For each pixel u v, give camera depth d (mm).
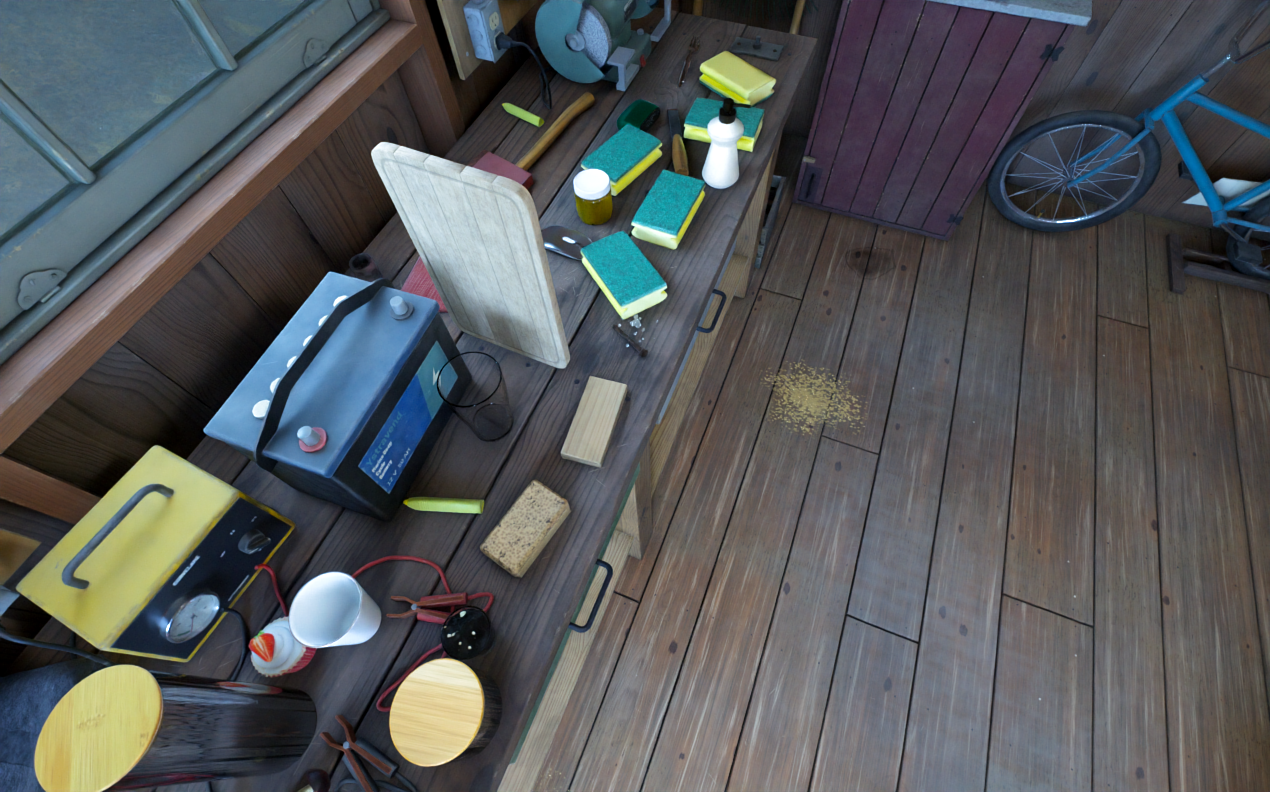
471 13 1162
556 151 1264
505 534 803
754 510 1762
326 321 733
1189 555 1661
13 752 686
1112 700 1484
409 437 831
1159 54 1918
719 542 1716
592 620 880
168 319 913
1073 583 1631
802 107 2530
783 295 2189
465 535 838
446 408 911
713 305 1891
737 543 1713
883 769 1422
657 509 1772
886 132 2037
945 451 1844
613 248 1053
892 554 1685
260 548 762
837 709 1490
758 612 1614
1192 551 1667
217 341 1003
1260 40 1797
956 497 1766
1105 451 1829
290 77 955
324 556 827
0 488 697
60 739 482
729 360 2040
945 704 1489
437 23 1256
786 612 1612
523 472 884
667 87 1372
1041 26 1626
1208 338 2033
